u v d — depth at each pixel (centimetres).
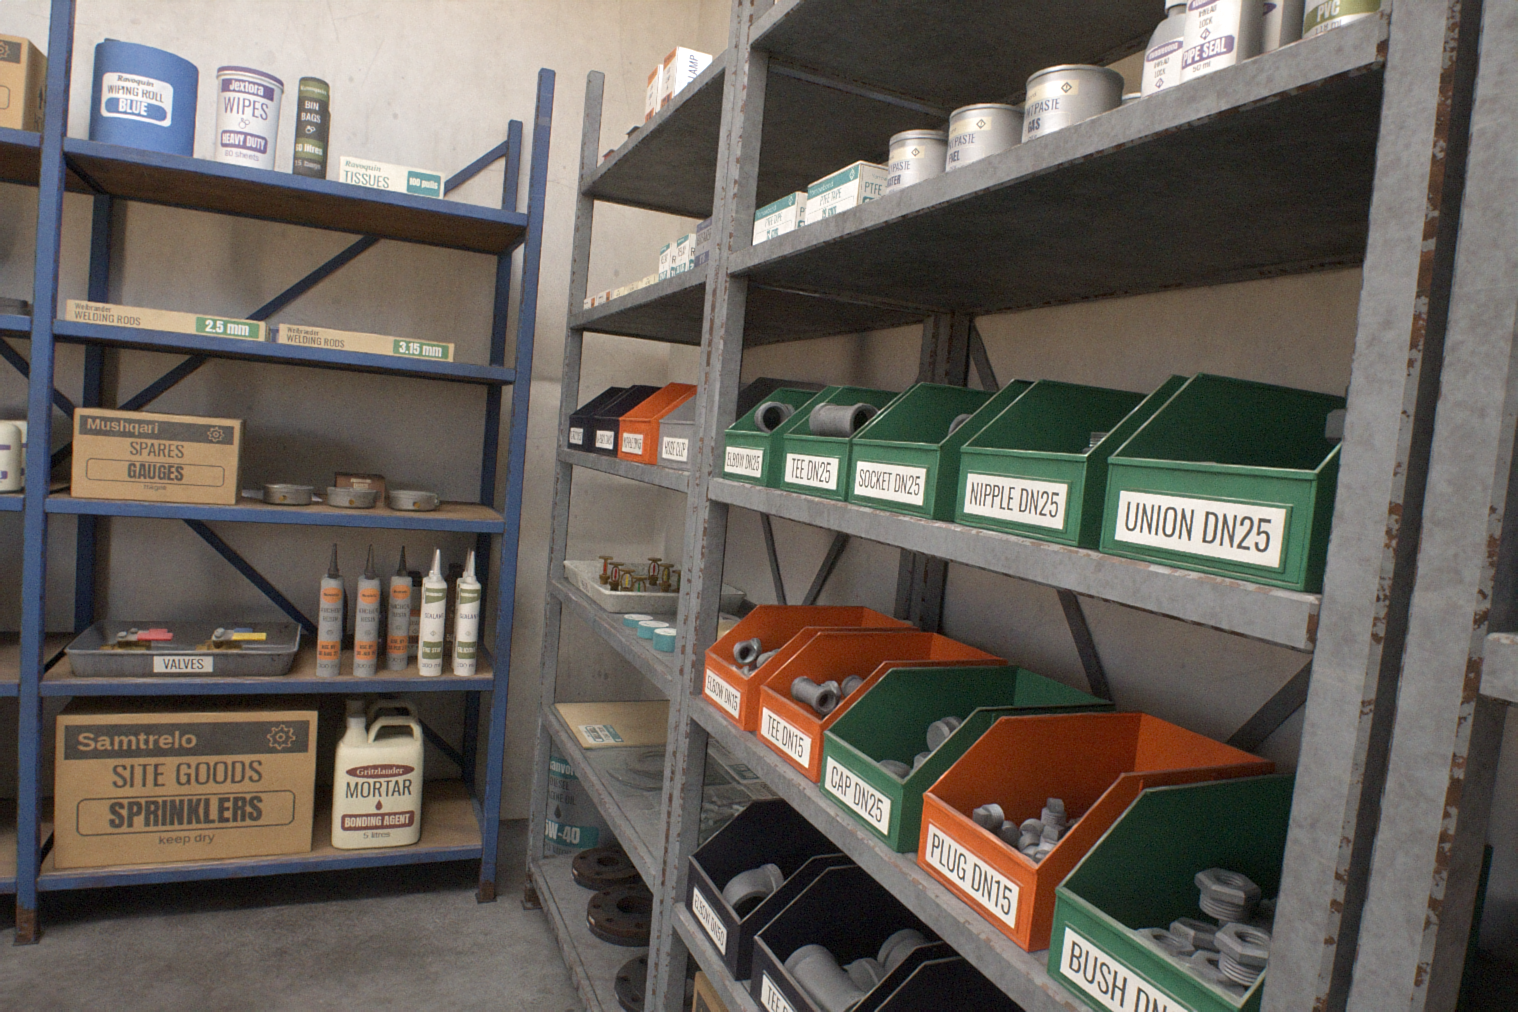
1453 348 42.3
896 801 84.3
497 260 253.9
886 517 86.3
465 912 218.8
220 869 200.3
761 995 107.9
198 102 224.2
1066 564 64.8
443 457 255.9
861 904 116.2
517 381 215.5
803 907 112.8
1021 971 66.4
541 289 261.8
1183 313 107.9
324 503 219.9
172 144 188.3
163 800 198.0
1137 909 68.5
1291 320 95.2
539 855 223.2
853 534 91.7
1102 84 72.2
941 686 102.1
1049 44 115.8
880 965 113.1
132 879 193.6
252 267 232.7
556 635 219.5
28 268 213.9
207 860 202.3
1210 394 66.1
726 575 229.0
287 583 243.3
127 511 186.9
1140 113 60.6
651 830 155.9
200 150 225.5
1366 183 66.1
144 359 225.3
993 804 80.7
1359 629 45.7
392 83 241.1
